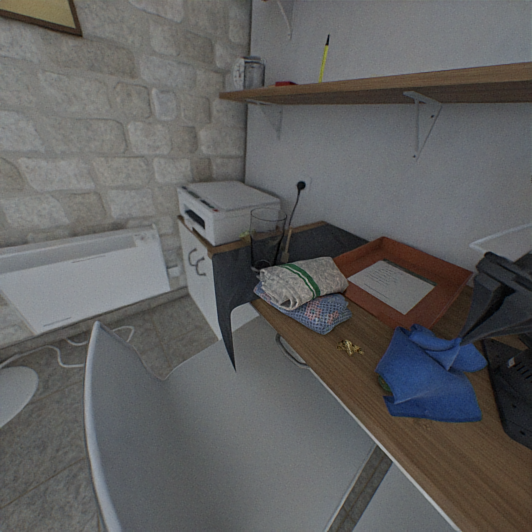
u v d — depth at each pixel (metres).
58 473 0.724
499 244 0.518
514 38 0.422
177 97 0.927
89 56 0.719
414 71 0.554
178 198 1.087
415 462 0.248
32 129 0.728
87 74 0.744
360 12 0.611
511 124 0.454
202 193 0.960
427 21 0.510
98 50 0.723
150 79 0.842
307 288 0.395
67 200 0.875
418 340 0.306
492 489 0.234
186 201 0.997
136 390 0.382
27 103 0.698
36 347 1.077
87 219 0.952
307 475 0.439
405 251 0.649
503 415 0.293
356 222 0.802
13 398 0.874
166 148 0.993
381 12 0.574
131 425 0.299
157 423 0.415
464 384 0.300
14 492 0.680
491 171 0.495
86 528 0.633
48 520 0.639
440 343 0.285
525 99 0.406
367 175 0.722
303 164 0.926
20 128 0.710
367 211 0.757
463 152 0.523
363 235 0.794
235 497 0.407
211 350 0.649
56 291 0.929
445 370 0.296
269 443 0.488
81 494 0.688
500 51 0.439
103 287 1.042
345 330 0.406
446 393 0.303
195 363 0.611
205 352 0.640
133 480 0.229
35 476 0.713
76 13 0.651
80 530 0.629
